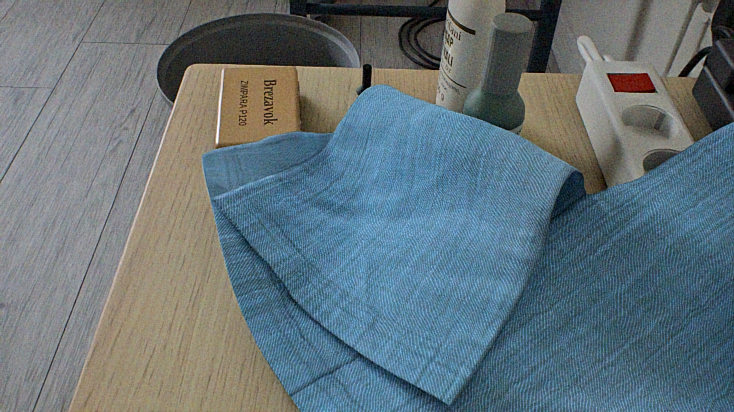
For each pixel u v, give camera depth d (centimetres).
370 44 140.0
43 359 84.8
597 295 37.6
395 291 37.9
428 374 34.2
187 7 148.7
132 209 103.9
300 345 36.6
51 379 82.8
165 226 44.6
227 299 40.5
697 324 37.0
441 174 41.5
